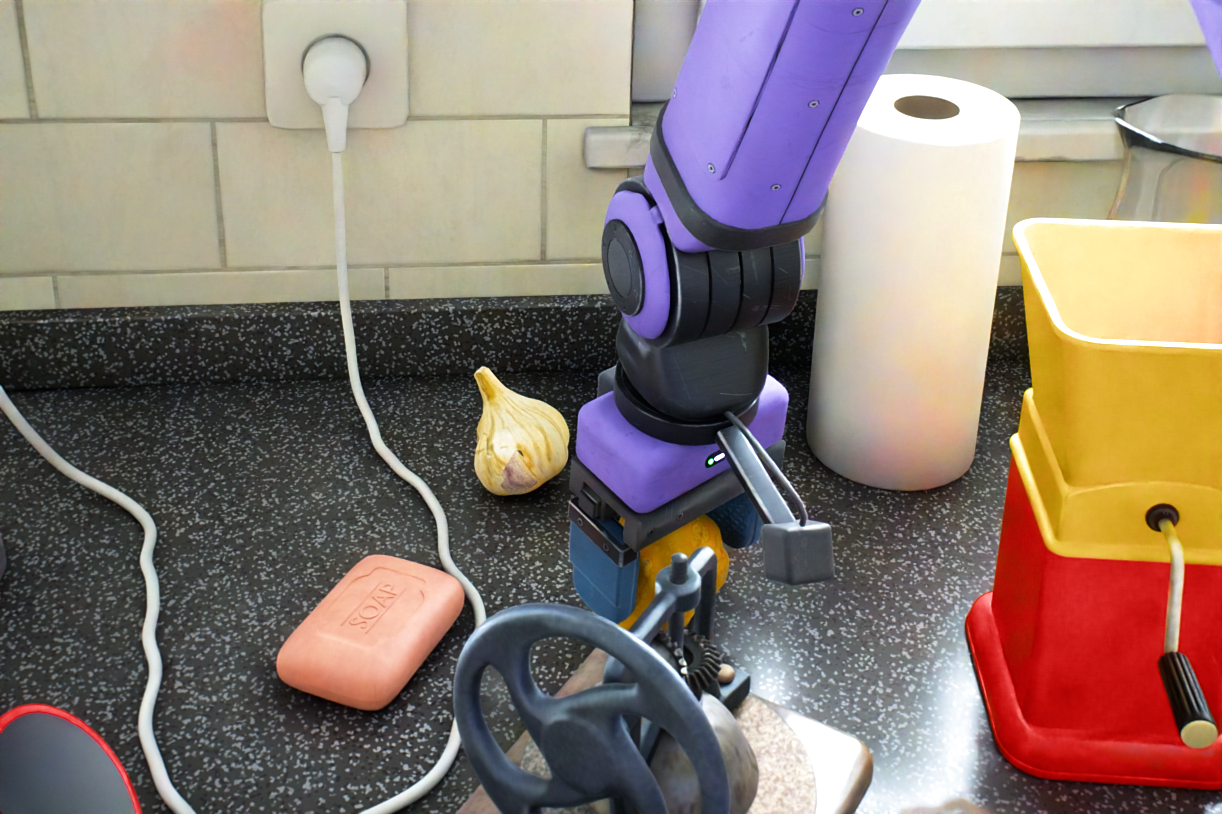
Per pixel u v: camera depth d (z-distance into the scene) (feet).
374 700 2.626
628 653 1.741
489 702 2.697
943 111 3.162
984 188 3.020
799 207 2.190
